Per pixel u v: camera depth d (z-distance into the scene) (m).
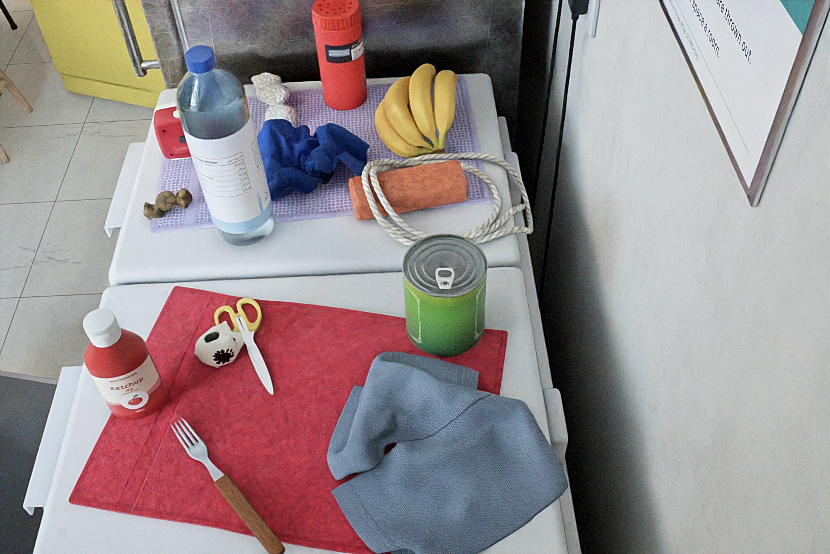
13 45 3.211
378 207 1.192
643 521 1.026
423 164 1.278
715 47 0.697
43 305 2.305
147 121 2.852
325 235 1.196
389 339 1.063
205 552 0.883
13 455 1.678
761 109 0.612
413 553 0.869
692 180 0.792
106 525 0.905
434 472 0.931
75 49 2.798
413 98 1.268
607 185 1.140
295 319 1.089
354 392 1.006
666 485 0.922
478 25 1.442
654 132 0.908
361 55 1.329
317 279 1.140
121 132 2.816
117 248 1.193
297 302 1.113
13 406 1.759
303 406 0.998
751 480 0.678
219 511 0.910
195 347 1.020
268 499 0.918
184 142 1.274
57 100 2.953
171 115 1.259
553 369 1.674
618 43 1.040
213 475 0.932
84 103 2.935
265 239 1.194
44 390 1.785
